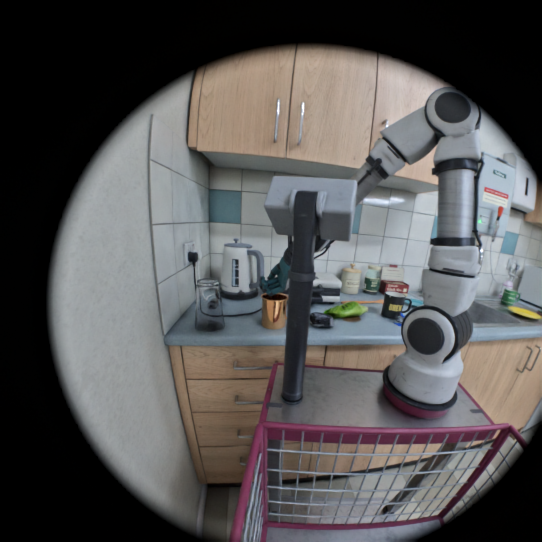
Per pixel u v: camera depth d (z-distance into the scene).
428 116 0.352
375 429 0.384
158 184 0.521
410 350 0.472
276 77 0.648
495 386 0.995
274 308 0.696
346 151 0.771
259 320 0.776
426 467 0.613
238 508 0.244
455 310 0.401
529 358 0.926
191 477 0.806
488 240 1.358
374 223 1.200
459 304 0.396
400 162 0.418
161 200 0.548
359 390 0.538
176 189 0.637
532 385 1.086
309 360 0.748
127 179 0.398
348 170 0.889
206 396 0.731
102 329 0.357
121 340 0.417
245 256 0.922
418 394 0.452
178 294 0.715
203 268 1.004
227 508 0.910
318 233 0.440
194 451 0.810
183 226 0.725
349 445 0.938
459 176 0.364
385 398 0.517
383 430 0.383
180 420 0.739
